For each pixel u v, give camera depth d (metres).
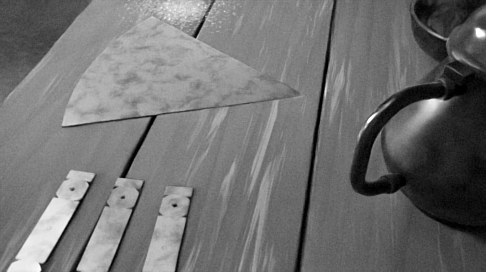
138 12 0.643
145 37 0.597
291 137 0.471
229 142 0.466
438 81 0.322
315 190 0.424
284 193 0.421
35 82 0.532
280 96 0.516
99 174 0.435
